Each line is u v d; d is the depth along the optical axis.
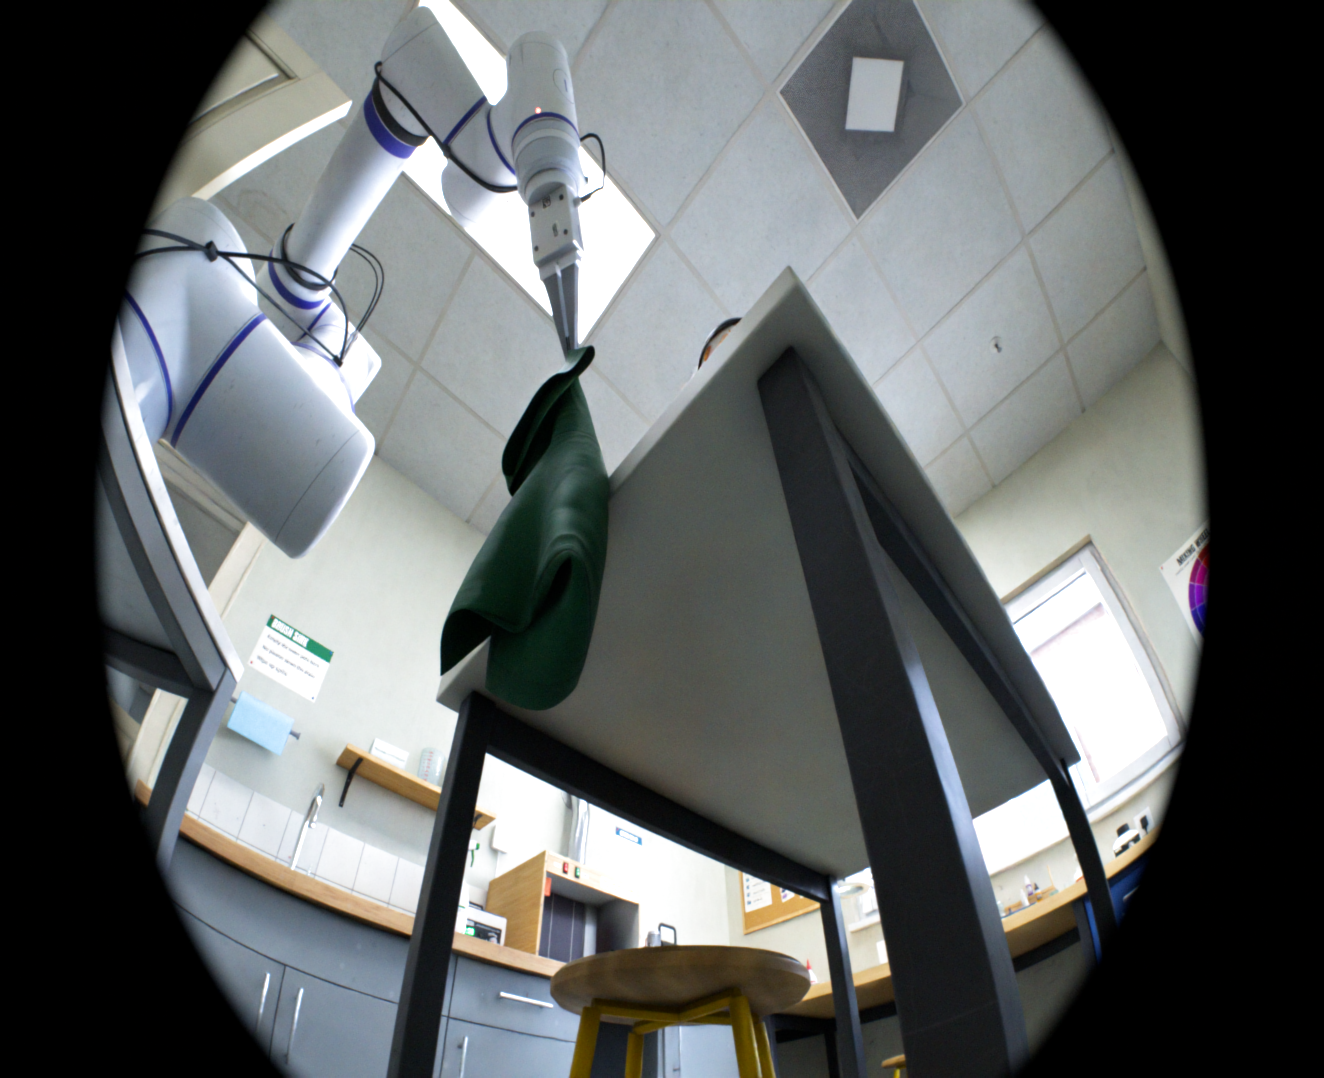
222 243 0.468
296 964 1.119
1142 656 1.934
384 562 2.492
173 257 0.408
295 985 1.093
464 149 0.695
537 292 2.250
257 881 1.141
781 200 2.028
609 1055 1.916
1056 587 2.388
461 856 0.526
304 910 1.195
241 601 1.898
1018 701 0.600
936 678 0.625
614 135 1.896
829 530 0.269
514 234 2.107
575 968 0.490
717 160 1.945
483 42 1.705
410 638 2.418
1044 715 0.691
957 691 0.643
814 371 0.389
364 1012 1.182
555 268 0.646
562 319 0.640
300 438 0.504
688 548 0.495
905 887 0.168
